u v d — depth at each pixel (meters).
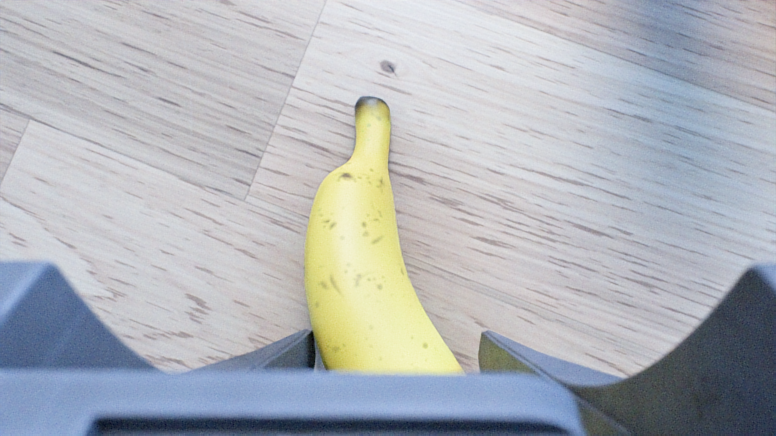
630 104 0.180
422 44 0.184
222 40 0.186
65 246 0.181
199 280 0.178
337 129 0.182
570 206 0.177
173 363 0.176
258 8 0.187
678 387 0.054
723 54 0.181
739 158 0.178
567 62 0.182
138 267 0.179
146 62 0.186
